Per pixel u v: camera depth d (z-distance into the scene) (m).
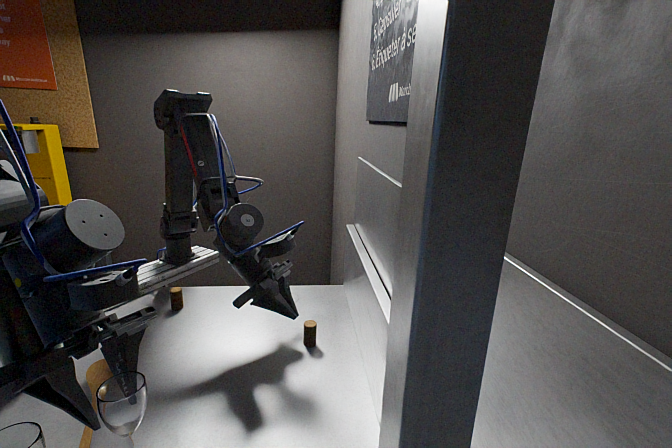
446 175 0.108
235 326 0.697
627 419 0.142
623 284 0.152
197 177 0.666
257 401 0.517
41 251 0.353
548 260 0.196
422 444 0.139
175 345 0.635
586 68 0.173
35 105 1.284
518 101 0.104
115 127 1.333
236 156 1.401
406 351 0.129
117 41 1.254
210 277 1.539
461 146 0.106
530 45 0.100
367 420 0.491
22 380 0.334
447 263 0.117
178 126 0.694
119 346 0.405
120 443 0.448
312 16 1.284
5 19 1.202
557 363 0.179
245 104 1.349
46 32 1.223
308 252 1.546
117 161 1.368
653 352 0.135
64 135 1.319
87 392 0.526
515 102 0.104
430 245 0.115
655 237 0.139
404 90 0.449
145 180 1.398
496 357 0.233
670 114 0.134
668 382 0.127
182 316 0.726
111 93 1.299
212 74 1.309
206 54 1.289
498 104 0.104
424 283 0.119
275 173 1.434
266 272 0.650
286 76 1.333
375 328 0.507
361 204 0.746
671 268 0.133
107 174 1.379
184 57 1.286
